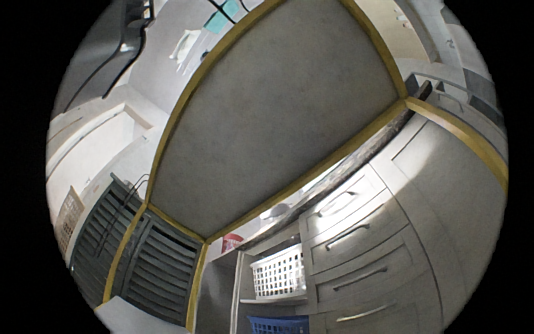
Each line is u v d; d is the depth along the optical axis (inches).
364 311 7.69
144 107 61.82
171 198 19.22
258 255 37.43
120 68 13.14
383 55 8.18
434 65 23.09
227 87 11.09
